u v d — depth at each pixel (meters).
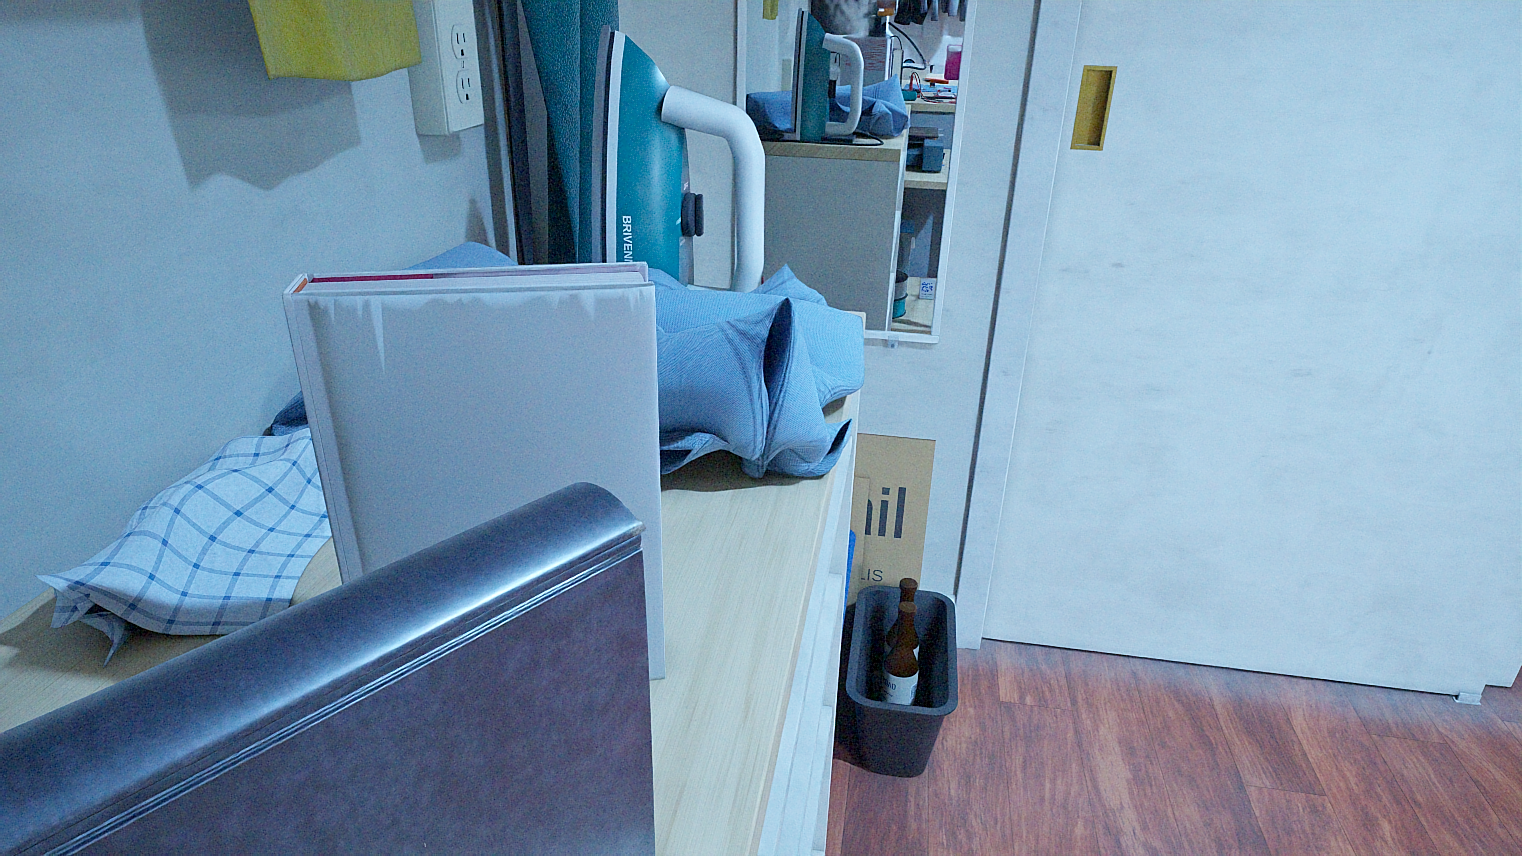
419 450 0.365
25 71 0.470
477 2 0.929
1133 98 1.367
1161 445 1.588
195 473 0.545
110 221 0.528
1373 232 1.390
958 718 1.624
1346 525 1.594
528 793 0.260
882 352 1.581
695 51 1.424
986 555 1.702
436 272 0.364
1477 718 1.655
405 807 0.227
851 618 1.760
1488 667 1.663
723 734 0.407
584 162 1.061
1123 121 1.382
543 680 0.251
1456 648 1.658
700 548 0.543
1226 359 1.507
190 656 0.200
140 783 0.176
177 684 0.191
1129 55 1.344
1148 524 1.655
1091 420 1.590
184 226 0.583
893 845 1.378
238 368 0.642
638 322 0.359
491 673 0.236
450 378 0.354
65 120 0.495
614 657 0.271
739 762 0.393
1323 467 1.557
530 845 0.268
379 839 0.224
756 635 0.471
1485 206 1.350
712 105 0.802
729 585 0.510
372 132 0.773
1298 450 1.552
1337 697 1.697
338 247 0.741
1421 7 1.260
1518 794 1.497
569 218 1.031
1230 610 1.701
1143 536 1.667
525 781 0.258
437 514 0.379
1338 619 1.672
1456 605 1.622
